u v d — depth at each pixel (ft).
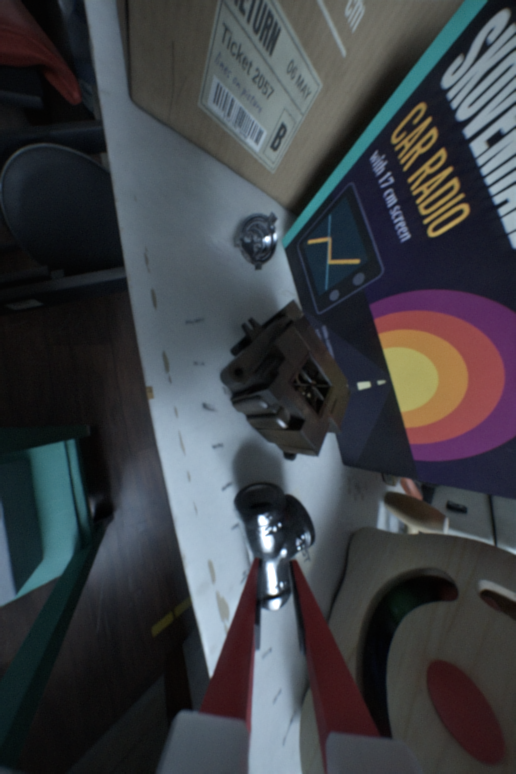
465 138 0.320
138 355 2.384
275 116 0.529
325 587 0.511
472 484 0.392
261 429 0.446
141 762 1.609
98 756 1.472
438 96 0.335
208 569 0.343
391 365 0.495
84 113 2.546
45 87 2.134
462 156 0.327
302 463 0.556
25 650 0.682
